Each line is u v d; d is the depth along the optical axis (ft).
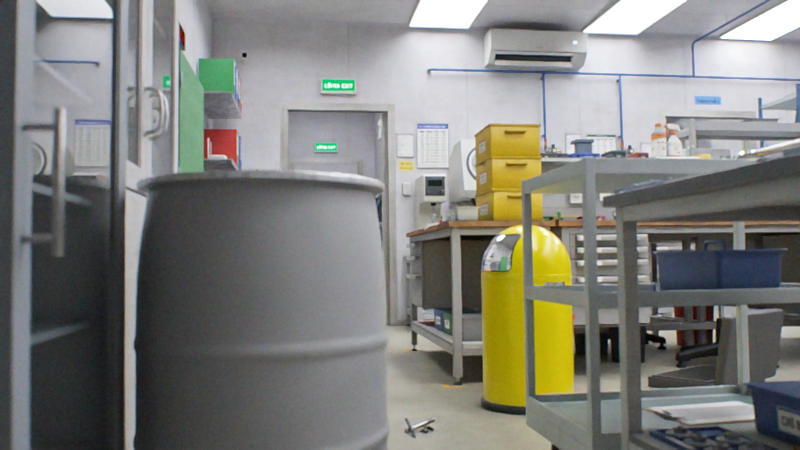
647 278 11.667
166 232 3.829
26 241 2.578
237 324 3.645
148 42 5.672
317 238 3.815
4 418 2.471
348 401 3.867
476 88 22.696
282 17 21.638
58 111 2.610
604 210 14.198
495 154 11.579
